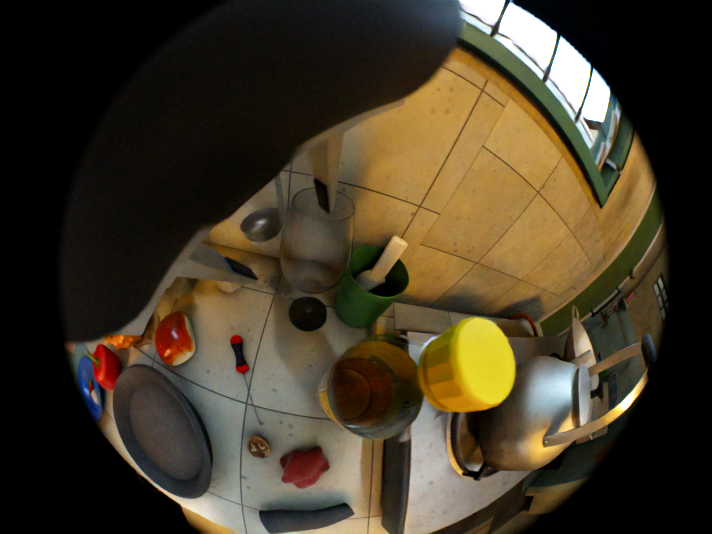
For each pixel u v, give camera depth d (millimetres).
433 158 210
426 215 283
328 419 225
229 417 175
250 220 258
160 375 128
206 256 67
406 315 386
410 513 85
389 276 326
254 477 124
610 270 330
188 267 52
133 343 134
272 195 262
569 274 368
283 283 347
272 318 299
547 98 81
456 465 137
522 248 315
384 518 98
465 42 70
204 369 203
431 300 484
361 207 280
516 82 93
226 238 332
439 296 467
